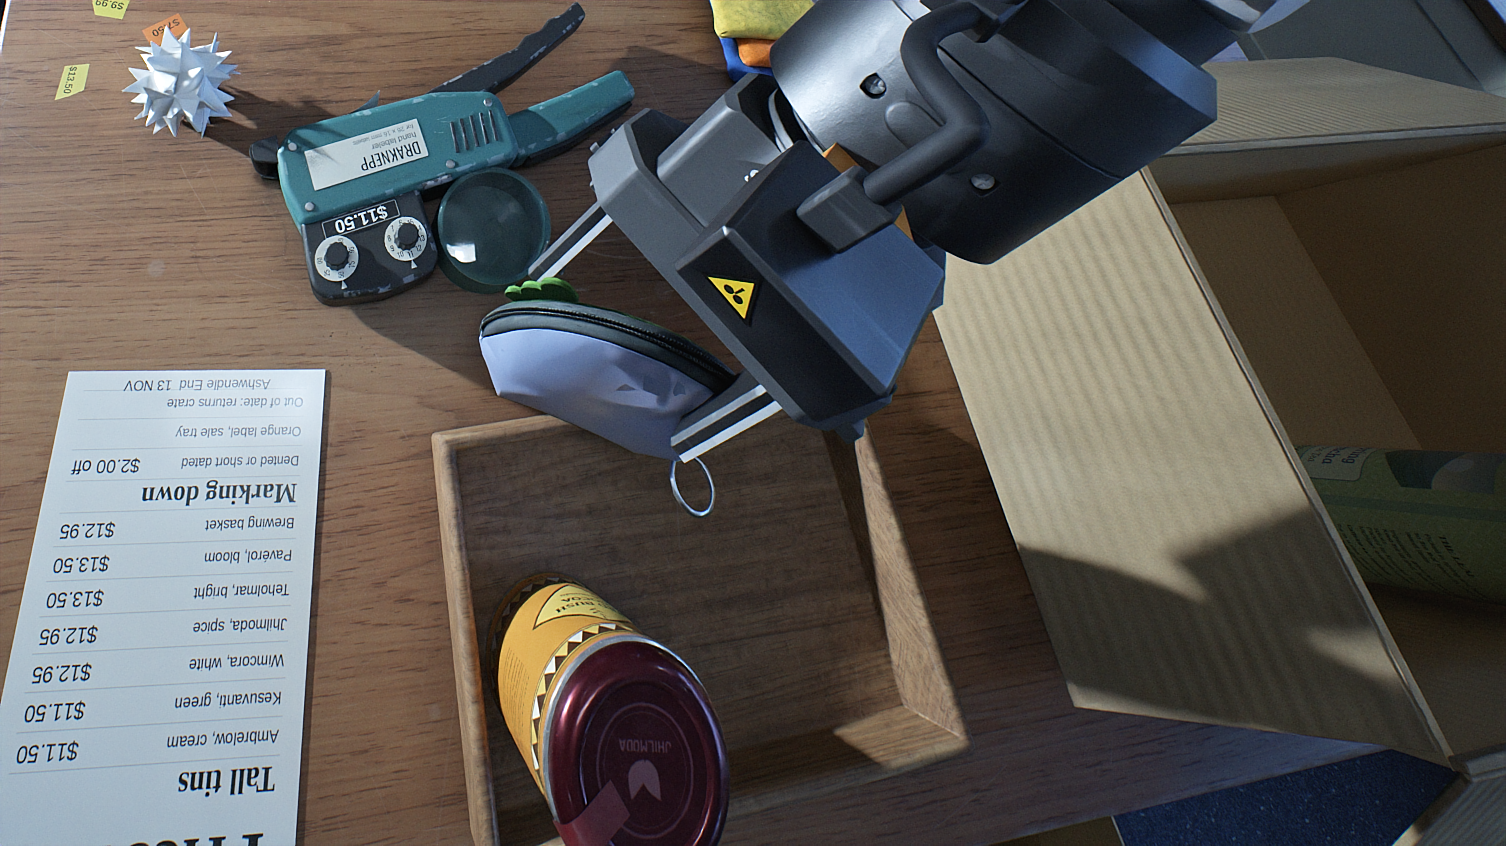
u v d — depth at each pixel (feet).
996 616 1.386
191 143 1.588
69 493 1.284
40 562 1.237
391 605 1.275
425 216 1.450
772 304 0.514
